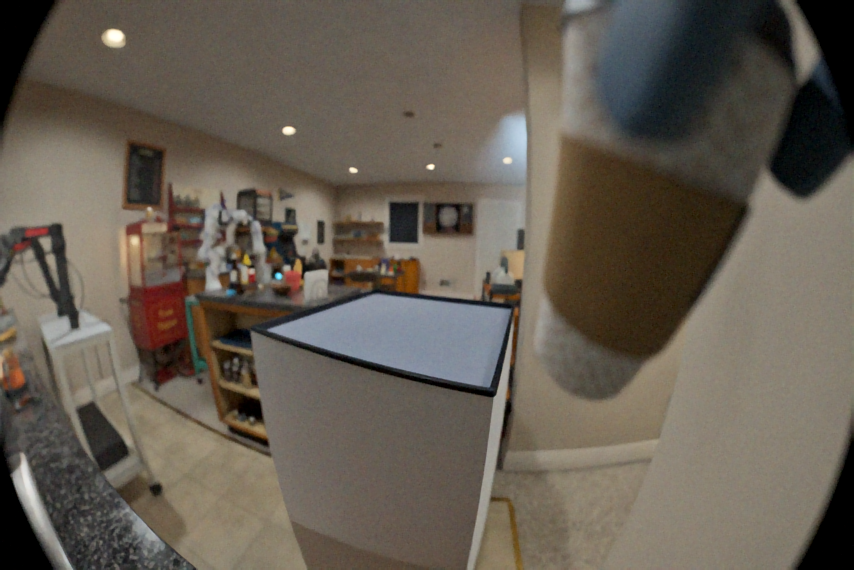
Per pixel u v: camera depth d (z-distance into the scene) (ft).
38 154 2.057
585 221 0.182
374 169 16.389
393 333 2.078
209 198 8.826
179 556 0.458
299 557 2.681
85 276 3.973
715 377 0.703
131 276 5.616
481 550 3.025
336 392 1.531
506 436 4.875
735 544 0.369
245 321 5.349
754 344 0.524
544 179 3.917
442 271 20.698
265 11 3.419
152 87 4.269
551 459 4.452
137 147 5.219
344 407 1.522
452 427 1.256
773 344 0.439
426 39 4.840
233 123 7.849
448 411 1.254
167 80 4.298
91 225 4.063
